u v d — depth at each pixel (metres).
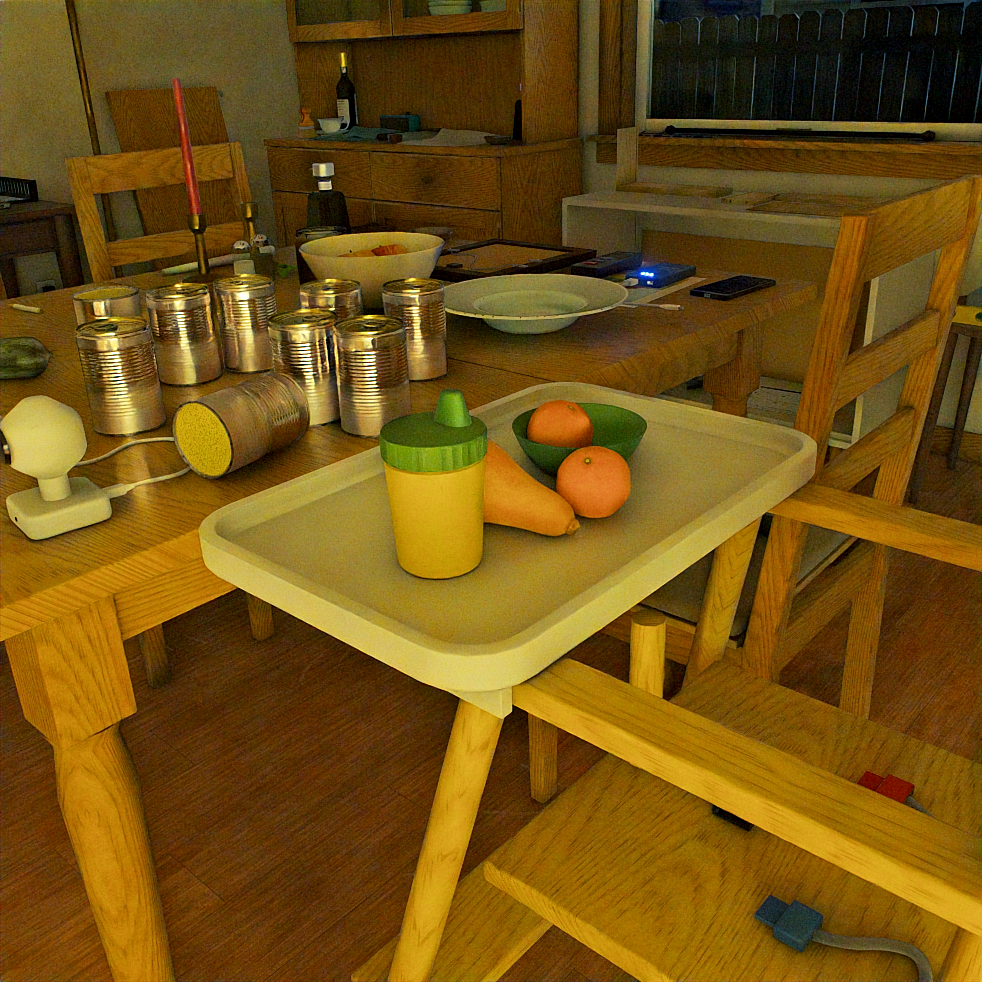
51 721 0.830
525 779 1.651
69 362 1.302
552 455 0.829
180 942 1.363
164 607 0.892
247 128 4.095
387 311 1.156
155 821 1.584
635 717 0.567
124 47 3.630
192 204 1.707
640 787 0.805
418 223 3.408
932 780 0.803
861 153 2.785
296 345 1.004
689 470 0.870
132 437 1.027
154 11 3.681
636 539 0.749
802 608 1.316
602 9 3.171
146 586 0.872
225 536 0.770
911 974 0.635
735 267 3.164
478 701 0.613
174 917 1.403
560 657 0.622
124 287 1.204
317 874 1.470
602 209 3.149
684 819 0.770
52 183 3.555
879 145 2.711
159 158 2.078
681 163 3.164
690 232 3.238
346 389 0.992
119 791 0.894
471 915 0.955
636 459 0.898
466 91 3.637
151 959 0.977
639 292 1.587
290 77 4.190
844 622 2.075
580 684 0.598
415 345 1.156
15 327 1.492
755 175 3.027
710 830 0.758
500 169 3.112
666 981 0.639
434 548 0.685
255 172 4.175
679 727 0.557
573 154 3.360
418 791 1.632
